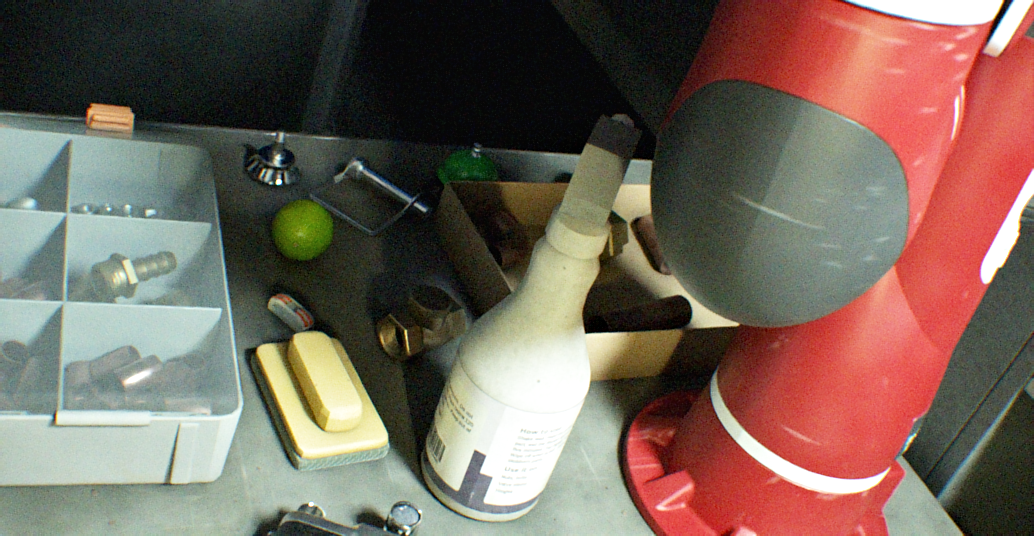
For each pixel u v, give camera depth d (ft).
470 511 2.356
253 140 3.340
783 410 2.317
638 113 6.607
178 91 5.761
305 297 2.816
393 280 2.981
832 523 2.441
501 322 2.185
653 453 2.669
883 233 1.543
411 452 2.487
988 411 2.818
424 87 9.791
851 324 2.202
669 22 6.297
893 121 1.414
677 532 2.478
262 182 3.153
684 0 6.163
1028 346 2.713
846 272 1.571
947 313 2.184
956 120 1.936
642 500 2.532
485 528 2.370
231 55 5.628
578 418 2.745
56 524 2.073
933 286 2.144
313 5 5.754
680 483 2.540
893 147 1.440
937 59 1.374
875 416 2.266
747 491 2.428
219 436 2.152
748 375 2.385
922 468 3.014
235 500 2.238
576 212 1.937
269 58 5.729
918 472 3.026
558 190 3.340
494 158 3.680
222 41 5.573
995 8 1.391
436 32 10.810
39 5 5.636
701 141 1.544
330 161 3.370
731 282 1.607
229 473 2.289
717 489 2.476
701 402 2.572
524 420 2.192
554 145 9.619
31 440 2.027
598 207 1.910
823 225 1.502
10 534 2.028
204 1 5.435
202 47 5.591
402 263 3.055
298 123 6.477
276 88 5.906
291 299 2.726
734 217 1.538
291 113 6.214
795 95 1.413
